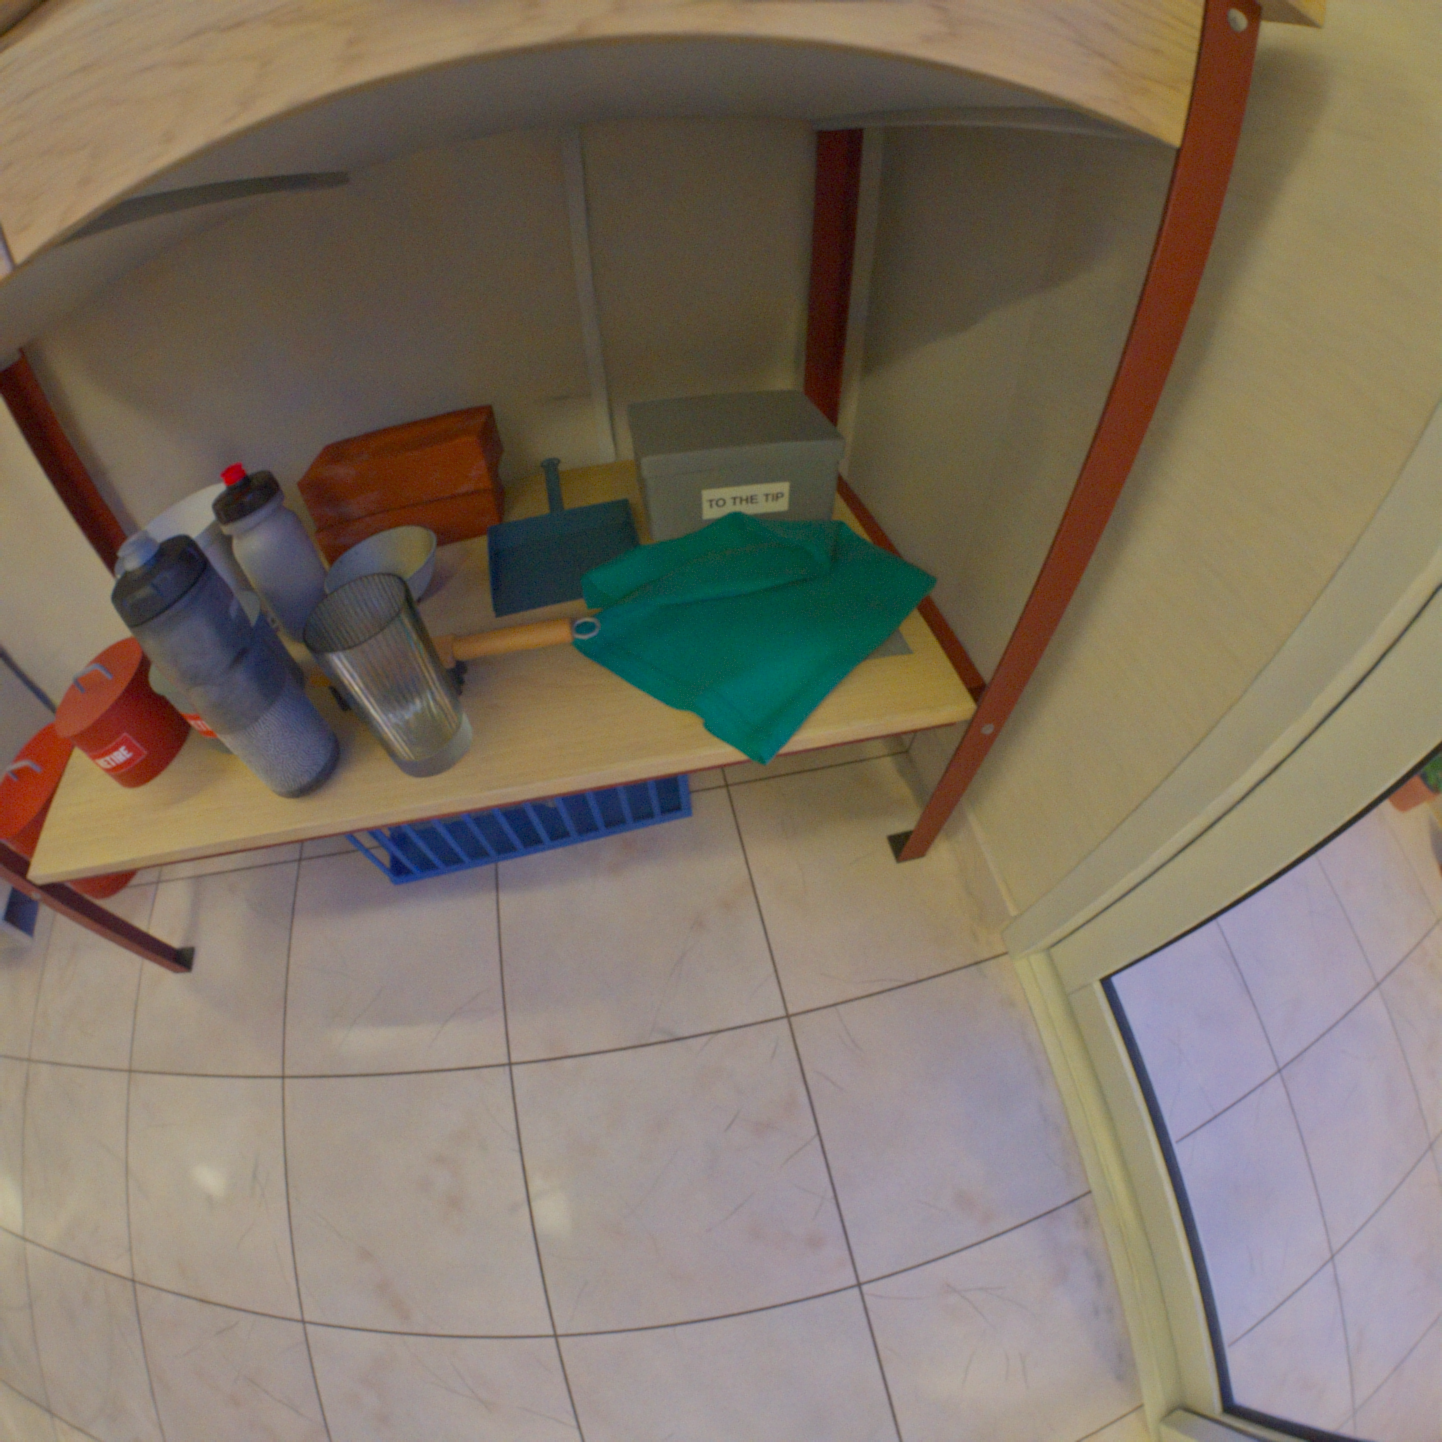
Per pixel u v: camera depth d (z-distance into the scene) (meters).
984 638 0.583
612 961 0.644
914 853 0.697
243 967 0.615
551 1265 0.447
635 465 0.649
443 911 0.676
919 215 0.441
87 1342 0.244
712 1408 0.357
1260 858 0.322
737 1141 0.530
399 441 0.545
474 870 0.709
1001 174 0.313
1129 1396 0.305
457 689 0.473
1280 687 0.257
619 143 0.406
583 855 0.722
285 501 0.645
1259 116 0.107
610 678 0.486
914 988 0.619
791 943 0.655
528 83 0.163
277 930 0.649
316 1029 0.578
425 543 0.539
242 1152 0.476
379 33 0.073
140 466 0.510
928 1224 0.467
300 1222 0.440
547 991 0.623
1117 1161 0.477
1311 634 0.228
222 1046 0.550
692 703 0.449
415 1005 0.606
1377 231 0.093
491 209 0.437
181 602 0.258
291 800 0.419
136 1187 0.413
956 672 0.513
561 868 0.712
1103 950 0.520
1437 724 0.176
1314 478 0.196
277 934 0.646
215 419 0.514
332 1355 0.349
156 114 0.060
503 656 0.505
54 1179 0.377
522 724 0.460
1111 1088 0.504
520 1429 0.330
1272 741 0.269
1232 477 0.250
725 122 0.402
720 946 0.655
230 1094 0.515
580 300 0.545
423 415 0.619
